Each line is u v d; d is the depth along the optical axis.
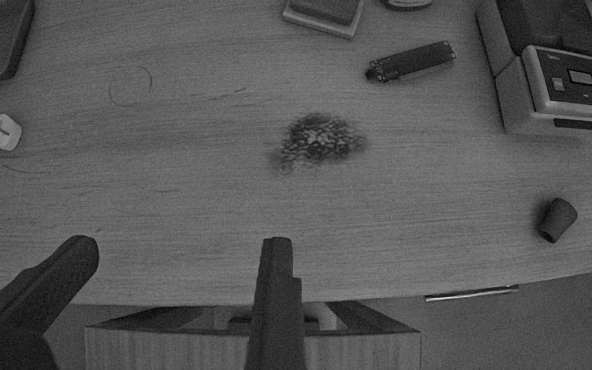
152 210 0.453
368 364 0.395
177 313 0.663
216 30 0.492
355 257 0.445
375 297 0.438
